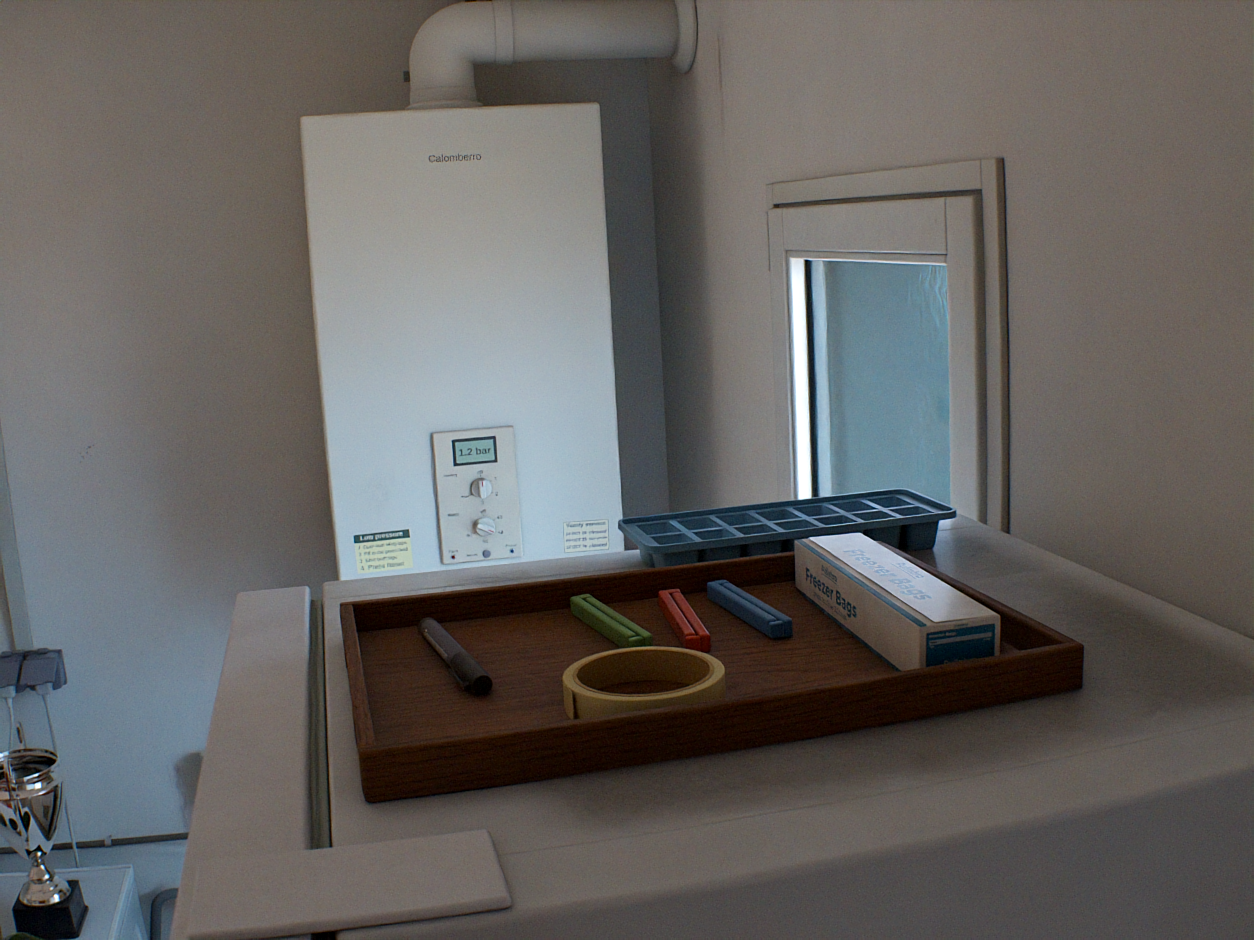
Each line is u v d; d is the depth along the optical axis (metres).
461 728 0.712
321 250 1.893
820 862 0.553
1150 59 0.903
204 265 2.196
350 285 1.911
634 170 2.343
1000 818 0.578
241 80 2.159
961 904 0.572
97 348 2.174
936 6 1.224
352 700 0.705
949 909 0.571
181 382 2.218
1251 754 0.616
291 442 2.280
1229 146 0.829
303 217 2.222
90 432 2.194
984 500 1.217
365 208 1.898
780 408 1.740
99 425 2.196
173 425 2.227
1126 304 0.976
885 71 1.356
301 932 0.505
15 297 2.126
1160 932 0.606
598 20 1.988
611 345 2.018
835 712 0.690
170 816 2.334
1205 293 0.877
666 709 0.669
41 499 2.191
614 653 0.769
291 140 2.196
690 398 2.246
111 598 2.247
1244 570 0.860
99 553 2.230
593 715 0.702
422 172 1.908
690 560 1.014
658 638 0.854
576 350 2.006
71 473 2.197
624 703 0.692
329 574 2.333
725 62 1.879
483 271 1.953
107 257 2.154
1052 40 1.031
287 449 2.280
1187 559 0.927
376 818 0.618
